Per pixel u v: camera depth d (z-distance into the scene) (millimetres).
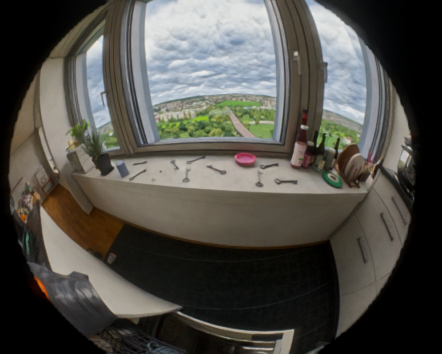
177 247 932
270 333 144
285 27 197
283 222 602
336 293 260
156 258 834
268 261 752
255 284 619
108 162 727
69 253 210
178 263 809
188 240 952
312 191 429
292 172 560
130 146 848
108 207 1054
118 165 604
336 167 529
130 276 652
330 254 589
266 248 827
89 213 1165
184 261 825
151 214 821
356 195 353
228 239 822
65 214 1102
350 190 372
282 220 592
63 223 926
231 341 151
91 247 783
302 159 542
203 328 253
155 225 936
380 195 193
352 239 371
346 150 404
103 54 336
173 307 418
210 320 418
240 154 710
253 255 821
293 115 529
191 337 205
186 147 793
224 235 790
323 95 388
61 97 436
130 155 935
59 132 600
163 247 928
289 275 606
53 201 1370
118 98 618
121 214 1035
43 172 1248
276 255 779
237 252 864
